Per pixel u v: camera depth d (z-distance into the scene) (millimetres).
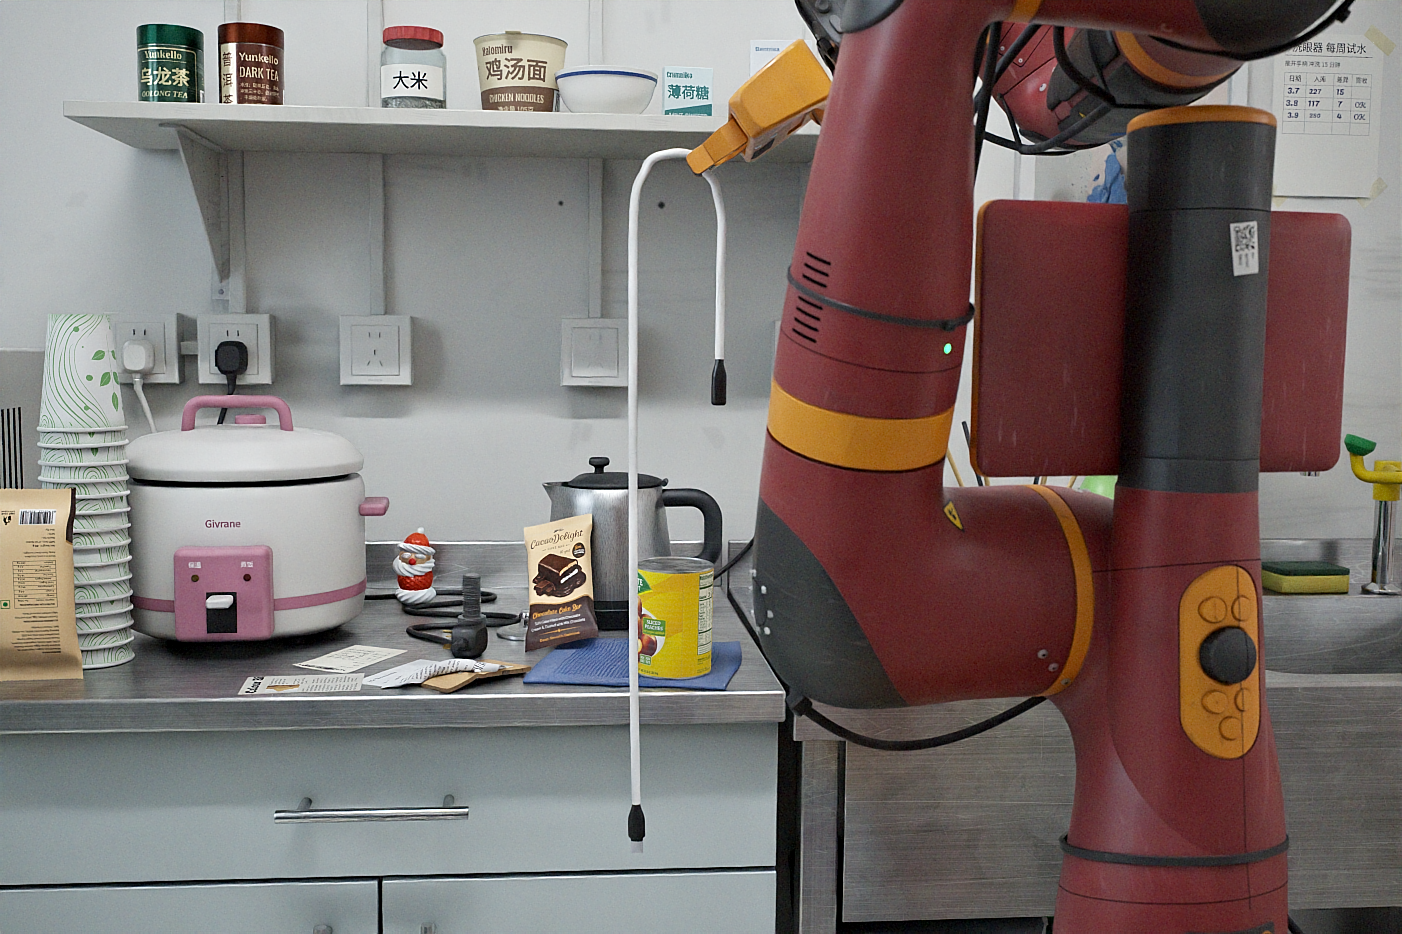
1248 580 790
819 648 806
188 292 1702
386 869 1262
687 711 1242
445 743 1257
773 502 798
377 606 1622
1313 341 853
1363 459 1683
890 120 689
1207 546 781
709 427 1777
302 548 1371
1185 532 783
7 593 1230
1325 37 1803
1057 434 810
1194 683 783
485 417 1749
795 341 759
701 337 1765
